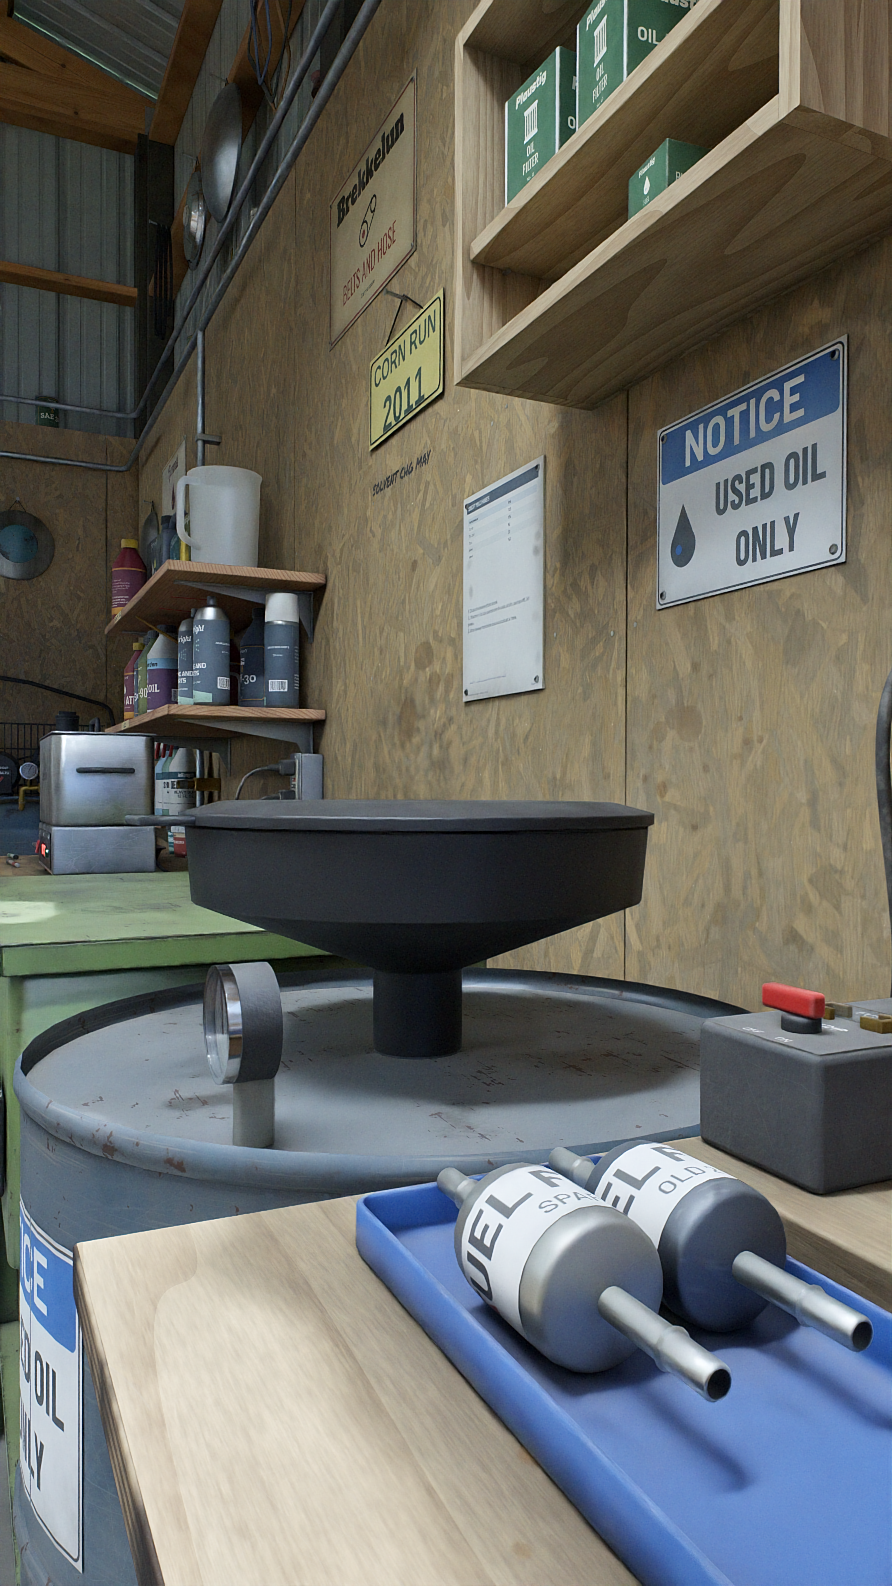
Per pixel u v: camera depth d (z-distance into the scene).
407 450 1.651
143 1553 0.236
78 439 4.026
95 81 4.089
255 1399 0.286
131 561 2.631
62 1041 0.839
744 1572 0.220
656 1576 0.212
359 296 1.843
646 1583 0.215
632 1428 0.270
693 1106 0.678
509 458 1.345
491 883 0.649
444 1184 0.376
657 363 1.038
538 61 1.101
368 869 0.642
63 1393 0.611
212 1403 0.284
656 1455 0.259
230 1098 0.688
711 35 0.756
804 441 0.873
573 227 1.015
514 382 1.088
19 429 3.936
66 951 1.014
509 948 0.751
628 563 1.106
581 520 1.190
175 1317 0.330
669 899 1.043
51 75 4.020
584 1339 0.286
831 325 0.849
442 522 1.532
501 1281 0.299
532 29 1.055
